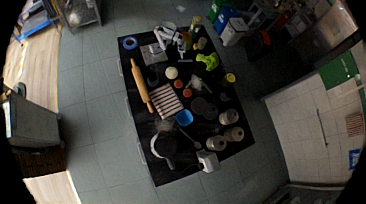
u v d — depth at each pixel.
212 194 1.601
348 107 0.874
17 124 0.607
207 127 0.984
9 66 1.327
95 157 1.449
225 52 2.383
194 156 0.900
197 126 0.971
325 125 1.189
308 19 2.274
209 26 2.516
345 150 0.890
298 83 1.486
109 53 1.915
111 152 1.519
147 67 1.031
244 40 2.613
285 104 1.750
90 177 1.348
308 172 1.433
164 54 1.080
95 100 1.667
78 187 1.254
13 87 1.193
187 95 0.978
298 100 1.534
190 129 0.954
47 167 0.935
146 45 1.073
